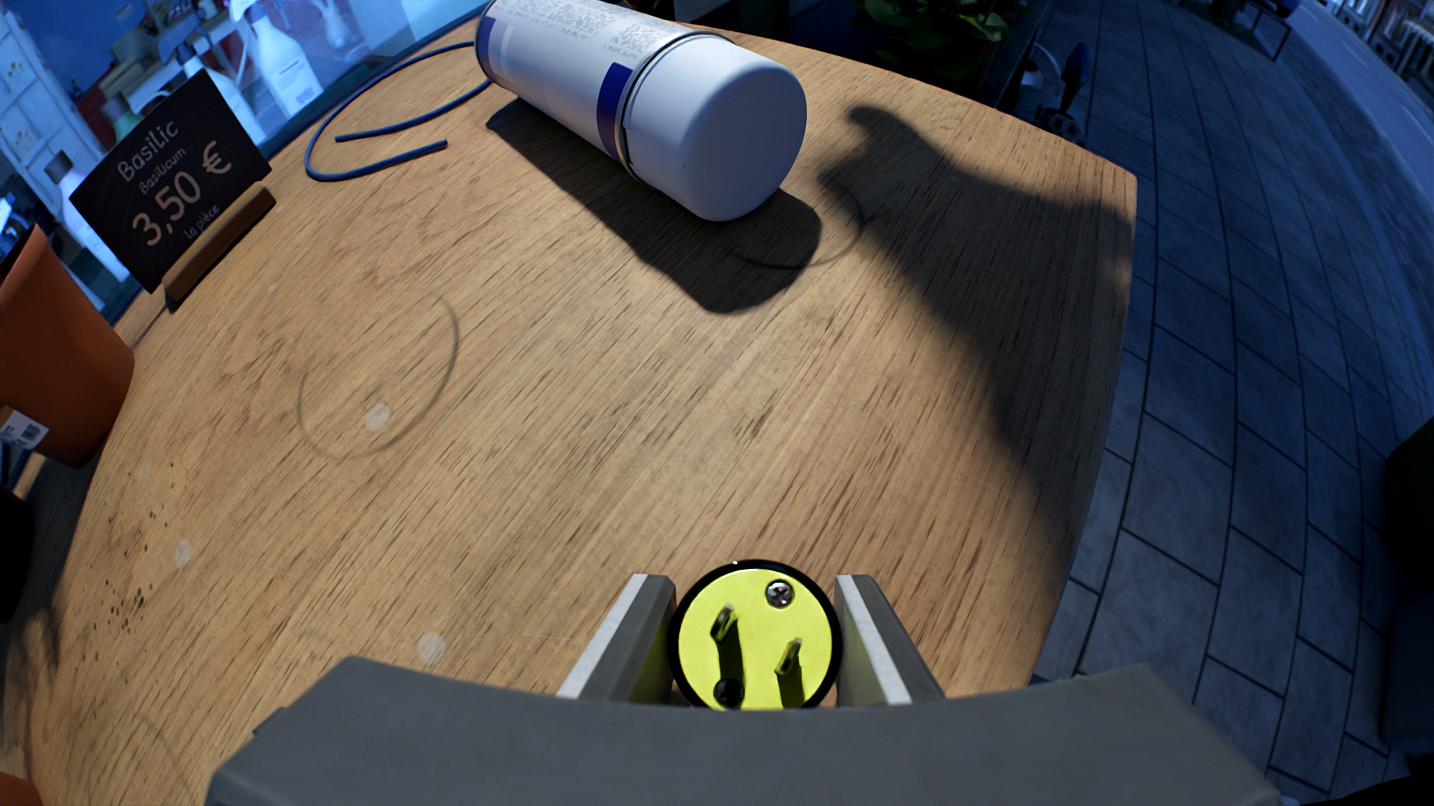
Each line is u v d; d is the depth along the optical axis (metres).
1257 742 0.568
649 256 0.199
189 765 0.098
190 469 0.160
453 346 0.183
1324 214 1.388
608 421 0.164
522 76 0.215
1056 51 1.928
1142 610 0.760
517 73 0.218
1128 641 0.736
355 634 0.129
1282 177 1.506
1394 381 0.928
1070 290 0.183
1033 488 0.144
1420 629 0.448
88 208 0.153
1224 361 1.022
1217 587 0.754
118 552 0.139
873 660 0.068
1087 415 0.155
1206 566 0.778
